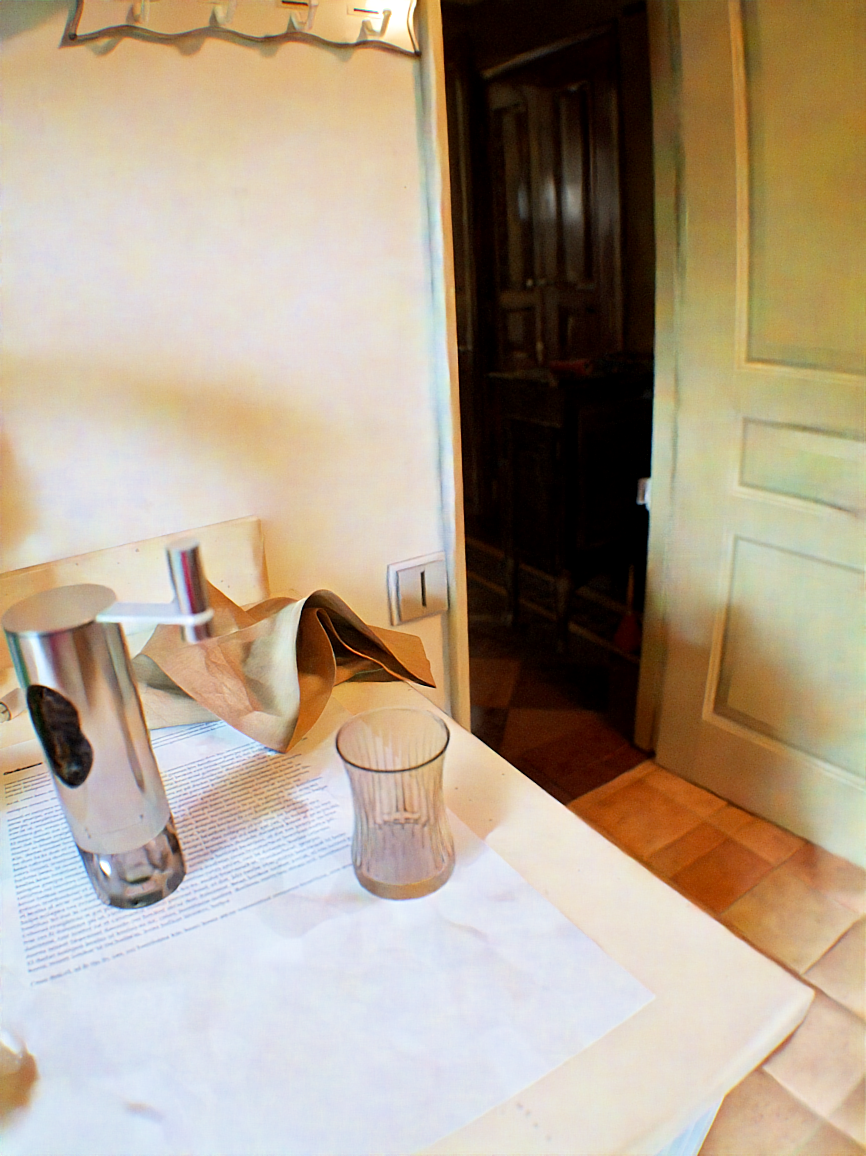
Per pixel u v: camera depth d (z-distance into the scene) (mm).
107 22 520
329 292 726
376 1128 247
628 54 2249
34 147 533
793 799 1534
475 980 318
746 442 1446
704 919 340
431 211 749
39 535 639
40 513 634
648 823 1660
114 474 663
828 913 1320
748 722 1608
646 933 336
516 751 1979
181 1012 300
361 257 732
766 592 1482
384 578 864
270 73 620
